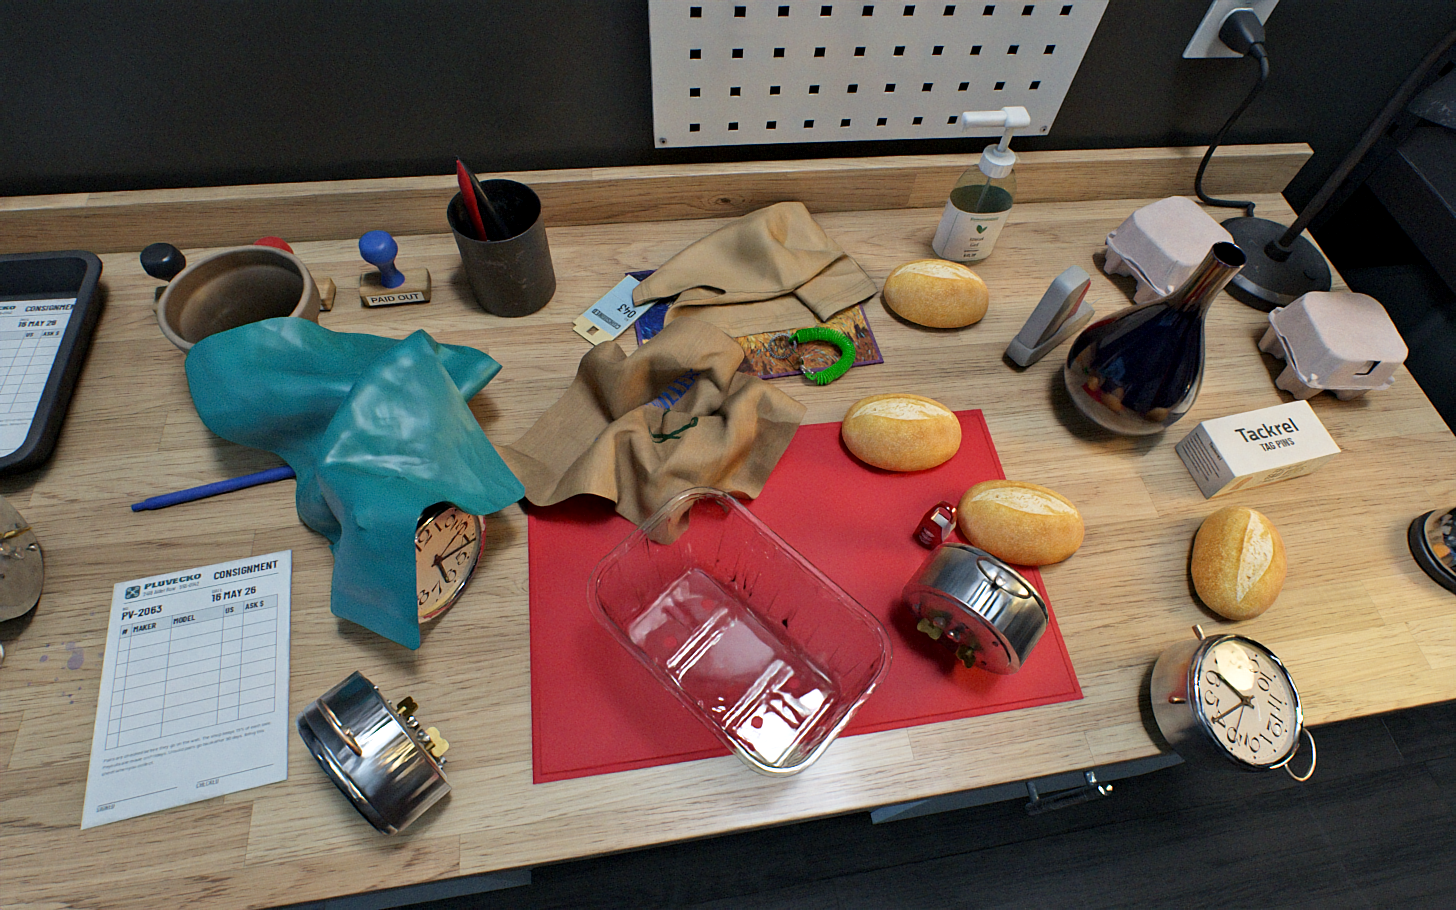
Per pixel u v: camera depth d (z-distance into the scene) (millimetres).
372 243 678
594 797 535
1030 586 534
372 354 629
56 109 646
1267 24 767
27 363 664
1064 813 1403
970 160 827
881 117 769
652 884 1292
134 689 543
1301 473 713
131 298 718
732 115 740
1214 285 587
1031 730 584
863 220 852
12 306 693
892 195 846
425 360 546
